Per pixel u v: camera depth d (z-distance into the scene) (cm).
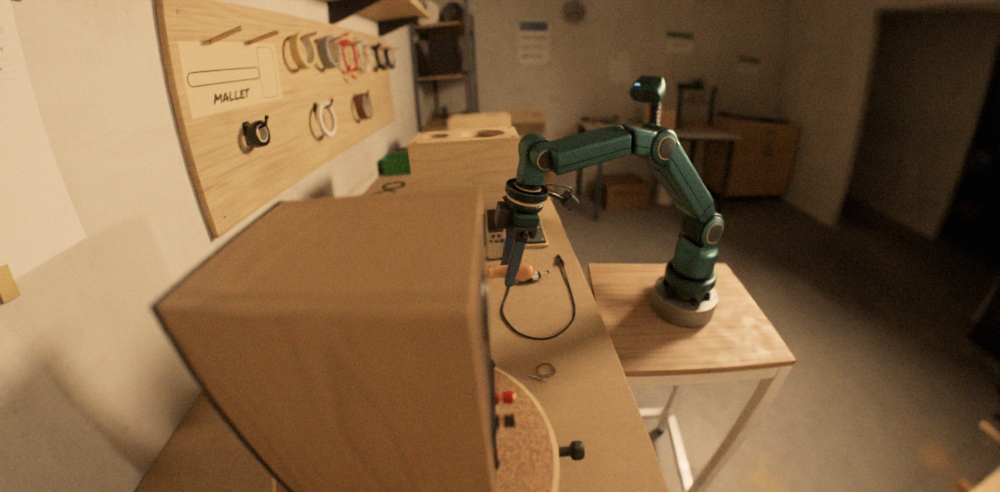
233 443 36.1
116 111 30.7
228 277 17.8
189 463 31.8
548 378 48.8
